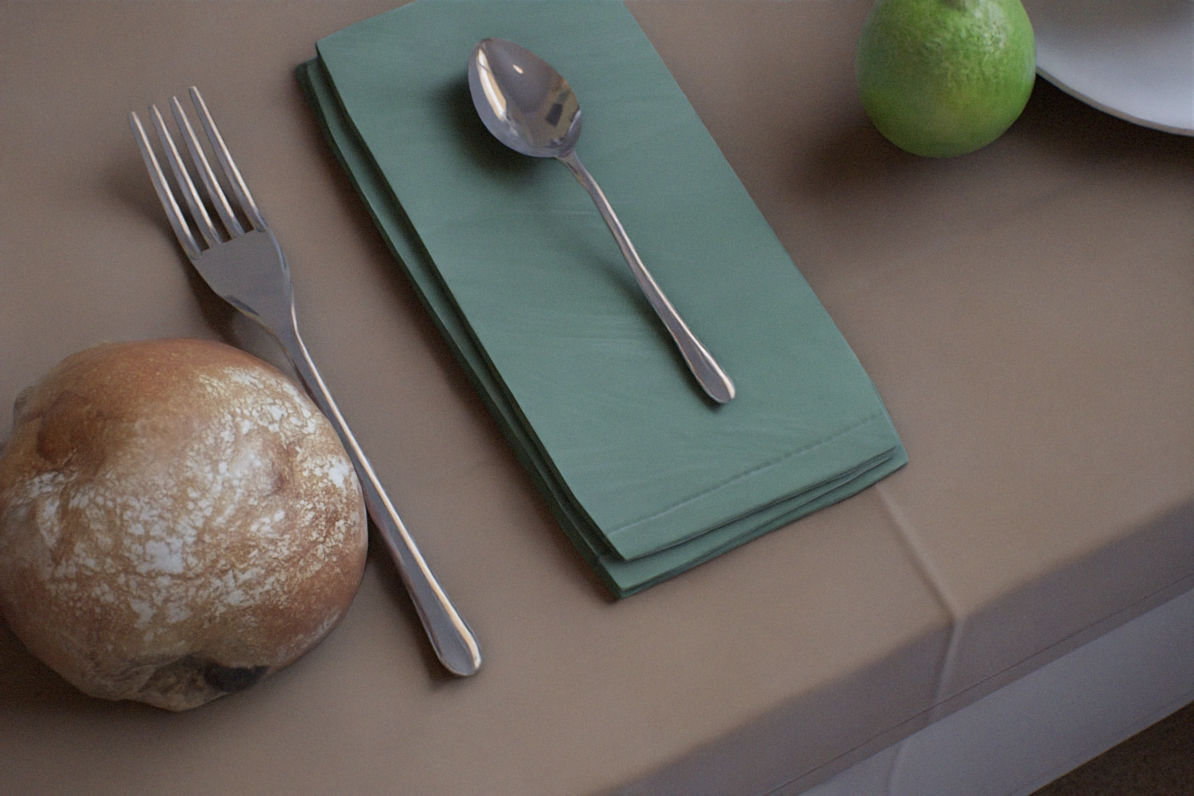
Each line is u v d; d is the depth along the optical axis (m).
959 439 0.777
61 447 0.710
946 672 0.779
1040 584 0.762
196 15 0.837
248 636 0.705
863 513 0.765
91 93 0.822
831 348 0.776
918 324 0.794
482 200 0.795
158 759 0.723
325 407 0.762
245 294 0.780
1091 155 0.825
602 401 0.765
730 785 0.762
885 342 0.791
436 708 0.732
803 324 0.779
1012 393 0.785
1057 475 0.773
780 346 0.776
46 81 0.824
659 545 0.746
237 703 0.731
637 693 0.736
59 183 0.807
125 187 0.807
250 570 0.696
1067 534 0.764
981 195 0.817
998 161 0.823
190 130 0.802
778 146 0.822
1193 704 1.058
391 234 0.794
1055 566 0.760
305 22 0.838
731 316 0.780
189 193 0.800
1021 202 0.816
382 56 0.819
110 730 0.726
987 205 0.815
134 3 0.839
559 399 0.765
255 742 0.726
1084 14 0.837
